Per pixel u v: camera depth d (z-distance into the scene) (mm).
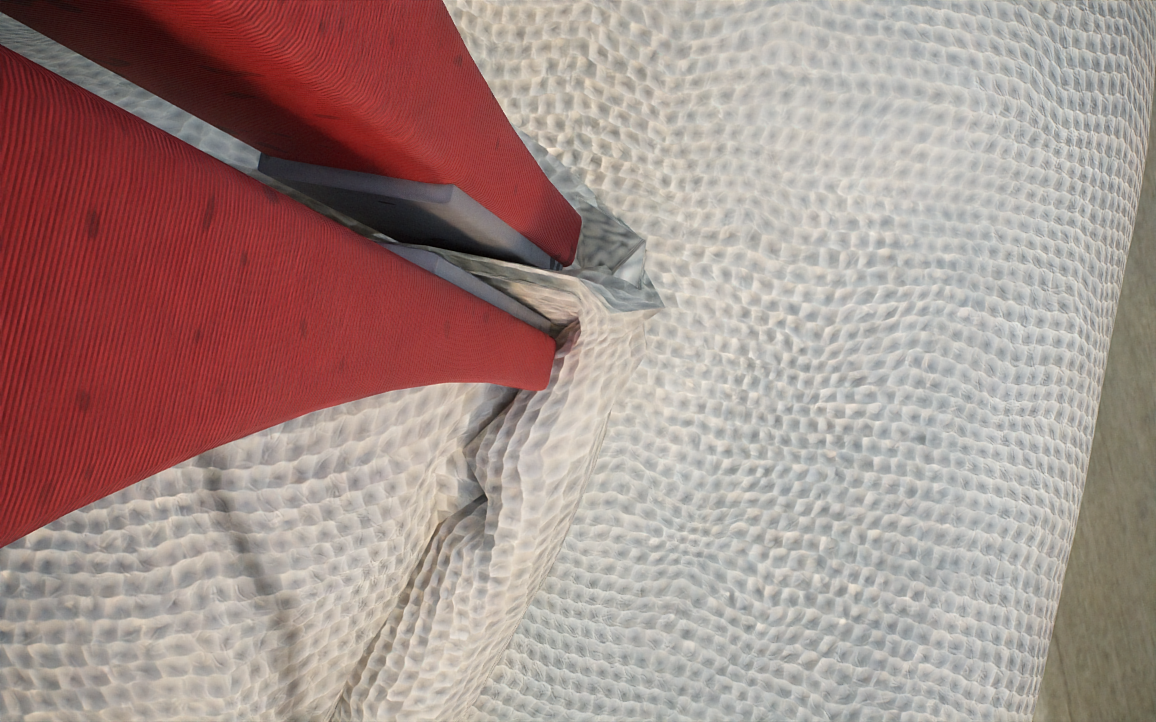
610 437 186
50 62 139
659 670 182
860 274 177
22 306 57
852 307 177
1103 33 179
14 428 58
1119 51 181
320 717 139
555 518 133
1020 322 174
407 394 131
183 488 130
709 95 175
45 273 58
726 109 175
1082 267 177
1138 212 253
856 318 177
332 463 131
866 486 176
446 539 138
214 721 135
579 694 181
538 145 136
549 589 185
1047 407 175
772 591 180
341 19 77
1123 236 183
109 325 62
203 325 70
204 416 71
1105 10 180
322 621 133
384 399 131
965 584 173
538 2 176
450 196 98
